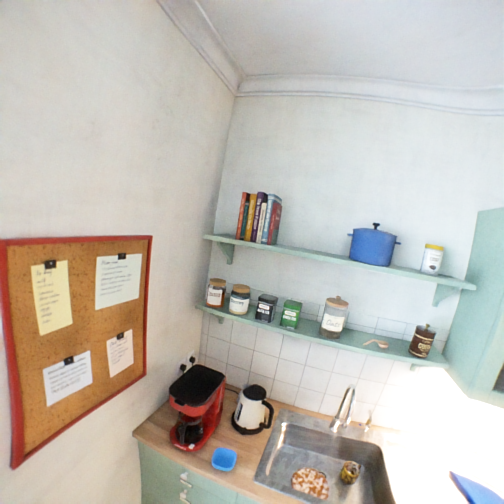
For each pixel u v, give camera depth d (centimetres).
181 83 80.1
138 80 61.7
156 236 88.2
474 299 79.3
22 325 43.0
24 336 43.5
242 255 127.3
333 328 94.7
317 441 104.2
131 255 75.7
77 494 62.5
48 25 37.5
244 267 127.4
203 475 74.7
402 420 102.4
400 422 102.8
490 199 83.7
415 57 69.5
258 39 79.5
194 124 94.8
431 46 63.5
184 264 110.3
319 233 113.0
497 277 67.7
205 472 74.5
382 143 99.3
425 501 70.4
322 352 115.7
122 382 78.4
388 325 103.9
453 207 90.5
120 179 66.7
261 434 99.7
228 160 125.8
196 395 82.9
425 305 98.1
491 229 75.0
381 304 105.4
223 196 128.4
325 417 114.7
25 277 43.0
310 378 118.7
